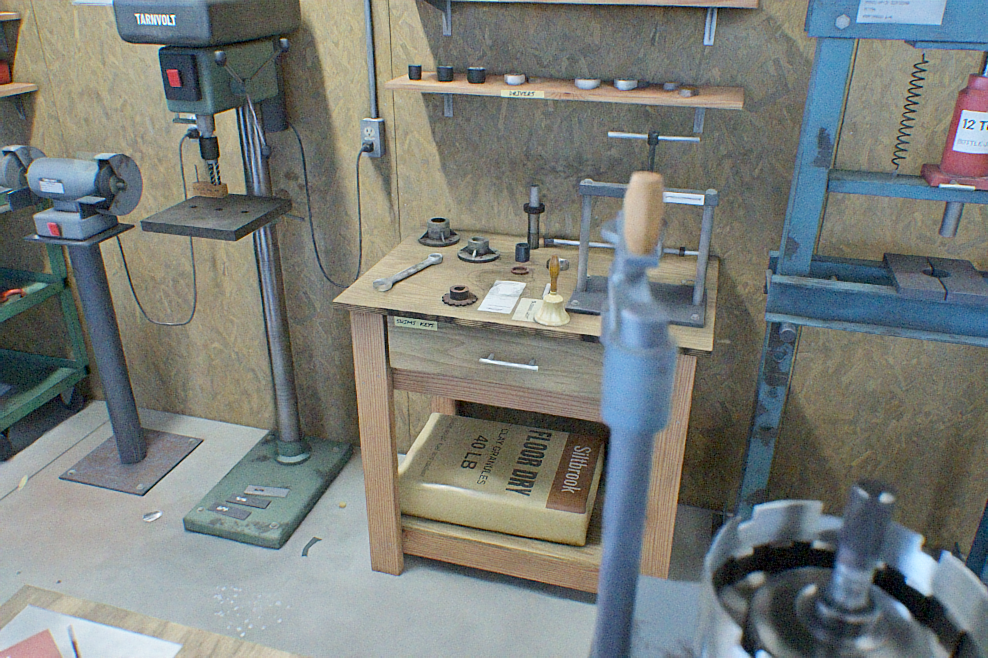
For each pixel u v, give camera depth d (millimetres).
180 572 2281
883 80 1897
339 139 2364
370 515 2200
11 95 2600
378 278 2023
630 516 523
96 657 964
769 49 1938
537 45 2088
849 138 1972
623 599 556
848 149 1984
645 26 1994
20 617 1020
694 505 2564
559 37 2064
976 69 1835
